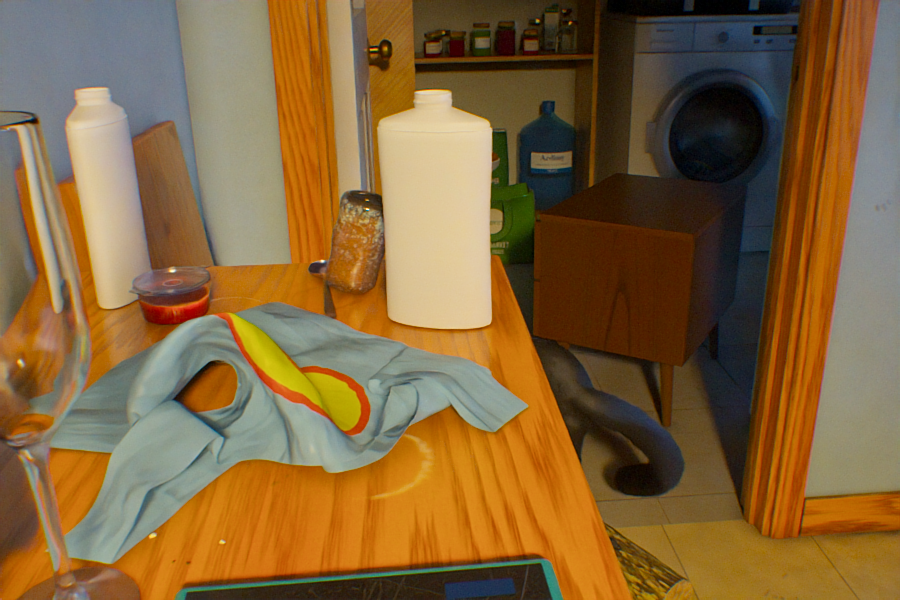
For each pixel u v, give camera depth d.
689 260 1.980
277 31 1.312
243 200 1.421
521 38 3.783
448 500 0.438
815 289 1.538
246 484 0.455
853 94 1.410
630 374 2.486
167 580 0.382
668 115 3.238
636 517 1.825
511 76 3.841
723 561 1.679
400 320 0.661
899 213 1.511
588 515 0.423
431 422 0.516
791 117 1.537
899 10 1.380
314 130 1.372
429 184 0.610
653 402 2.318
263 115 1.372
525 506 0.431
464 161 0.601
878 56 1.405
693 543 1.735
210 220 1.430
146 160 1.023
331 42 1.458
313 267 0.789
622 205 2.211
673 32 3.168
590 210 2.170
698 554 1.701
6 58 0.720
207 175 1.402
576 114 3.869
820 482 1.714
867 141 1.458
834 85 1.405
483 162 0.605
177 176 1.140
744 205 2.392
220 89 1.353
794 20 3.246
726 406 2.287
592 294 2.148
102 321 0.684
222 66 1.340
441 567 0.373
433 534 0.411
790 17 3.178
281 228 1.443
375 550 0.400
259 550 0.402
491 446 0.488
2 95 0.711
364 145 1.852
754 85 3.223
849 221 1.510
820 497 1.722
